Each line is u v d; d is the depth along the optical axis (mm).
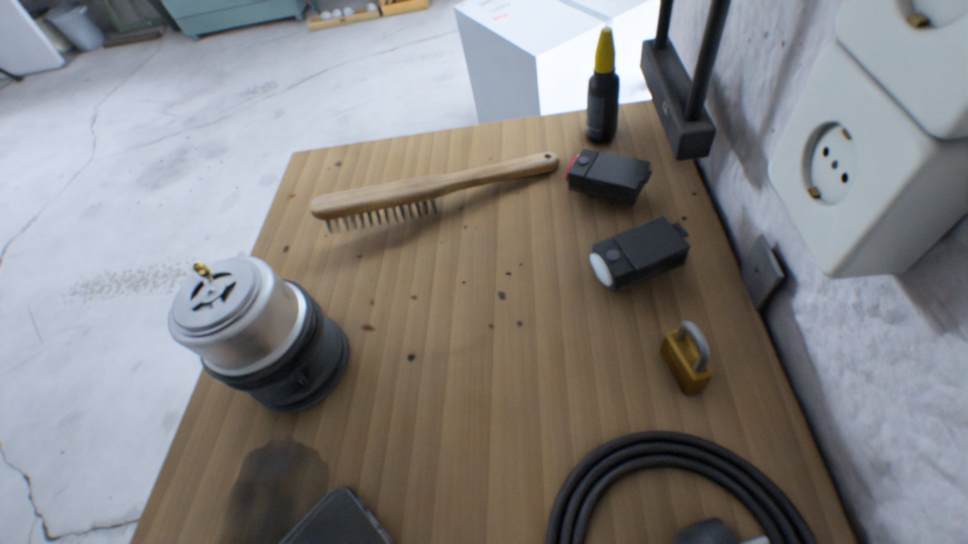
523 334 368
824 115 202
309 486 324
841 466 273
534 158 473
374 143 570
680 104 371
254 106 2436
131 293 1708
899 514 229
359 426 345
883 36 165
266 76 2632
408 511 303
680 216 414
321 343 364
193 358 1468
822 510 264
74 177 2314
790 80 285
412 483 313
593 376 337
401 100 2211
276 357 309
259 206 1896
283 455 341
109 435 1347
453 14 2699
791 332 315
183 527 322
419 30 2648
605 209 435
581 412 322
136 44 3336
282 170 2026
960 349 185
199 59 2958
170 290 1681
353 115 2204
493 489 302
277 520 314
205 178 2095
